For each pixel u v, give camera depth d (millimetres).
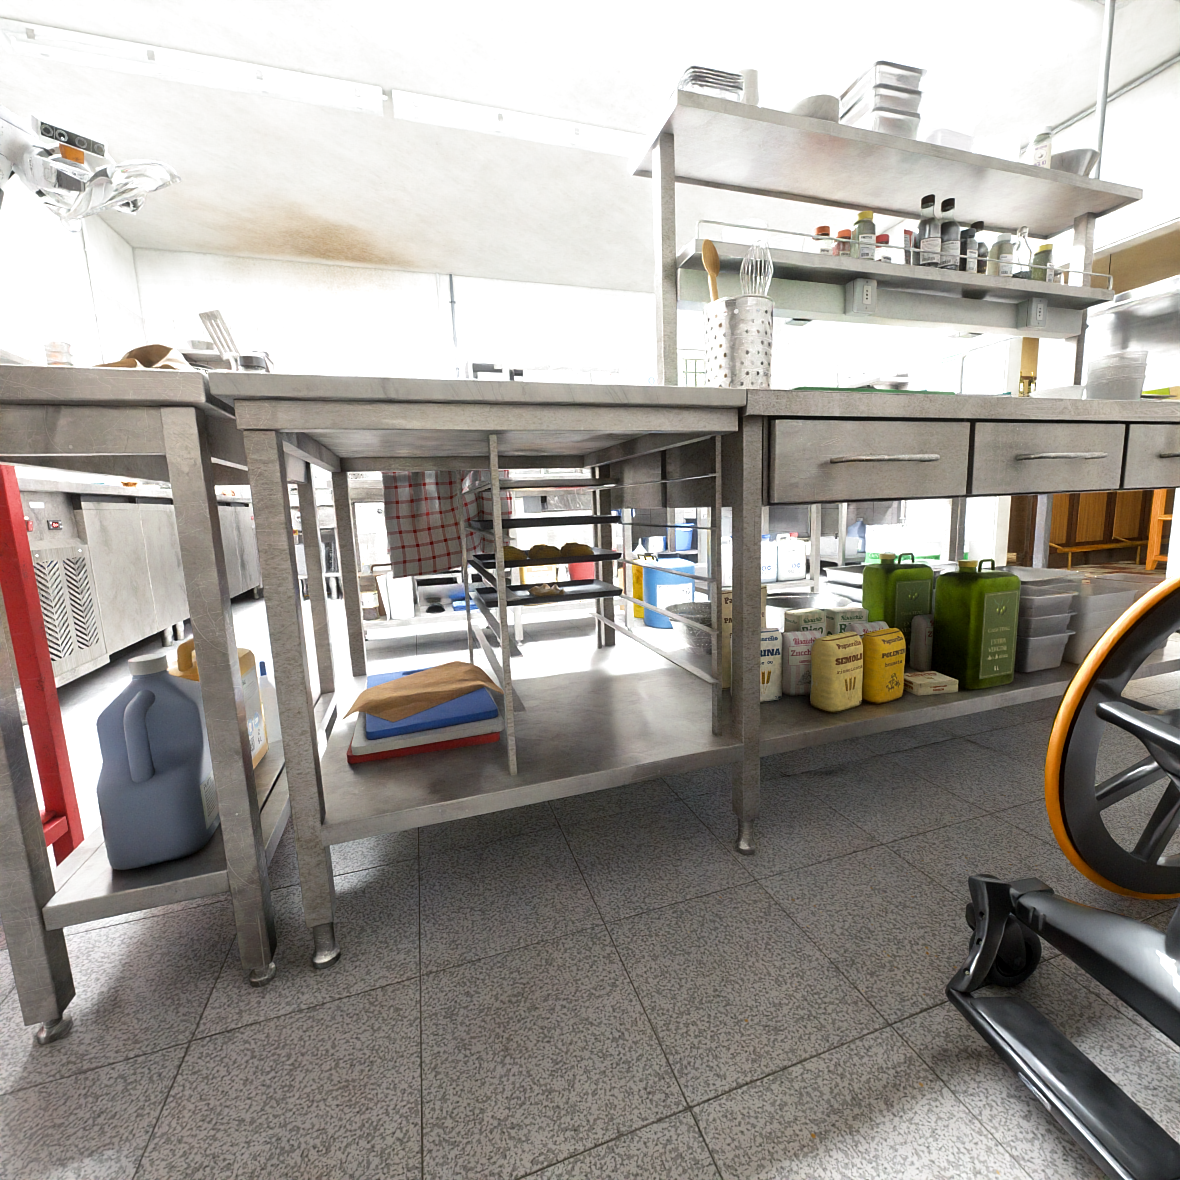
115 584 2396
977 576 1251
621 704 1278
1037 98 3060
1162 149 2882
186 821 818
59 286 3345
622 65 2717
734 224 1246
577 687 1410
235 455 887
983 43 2669
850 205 1598
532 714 1238
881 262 1378
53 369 642
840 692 1171
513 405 830
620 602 2933
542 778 944
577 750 1047
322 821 830
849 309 1439
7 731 696
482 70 2715
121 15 2346
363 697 1243
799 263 1306
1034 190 1561
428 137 3185
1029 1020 644
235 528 4048
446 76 2743
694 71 1182
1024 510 4653
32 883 717
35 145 927
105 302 3857
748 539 994
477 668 1438
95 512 2292
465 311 5136
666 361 1328
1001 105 3104
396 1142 613
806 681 1285
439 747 1067
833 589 1985
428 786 931
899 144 1327
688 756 1013
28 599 1020
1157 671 1431
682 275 1303
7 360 2452
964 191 1552
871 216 1391
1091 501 4784
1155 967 586
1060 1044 615
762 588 1381
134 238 4188
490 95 2881
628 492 1621
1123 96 3016
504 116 2987
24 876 713
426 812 873
